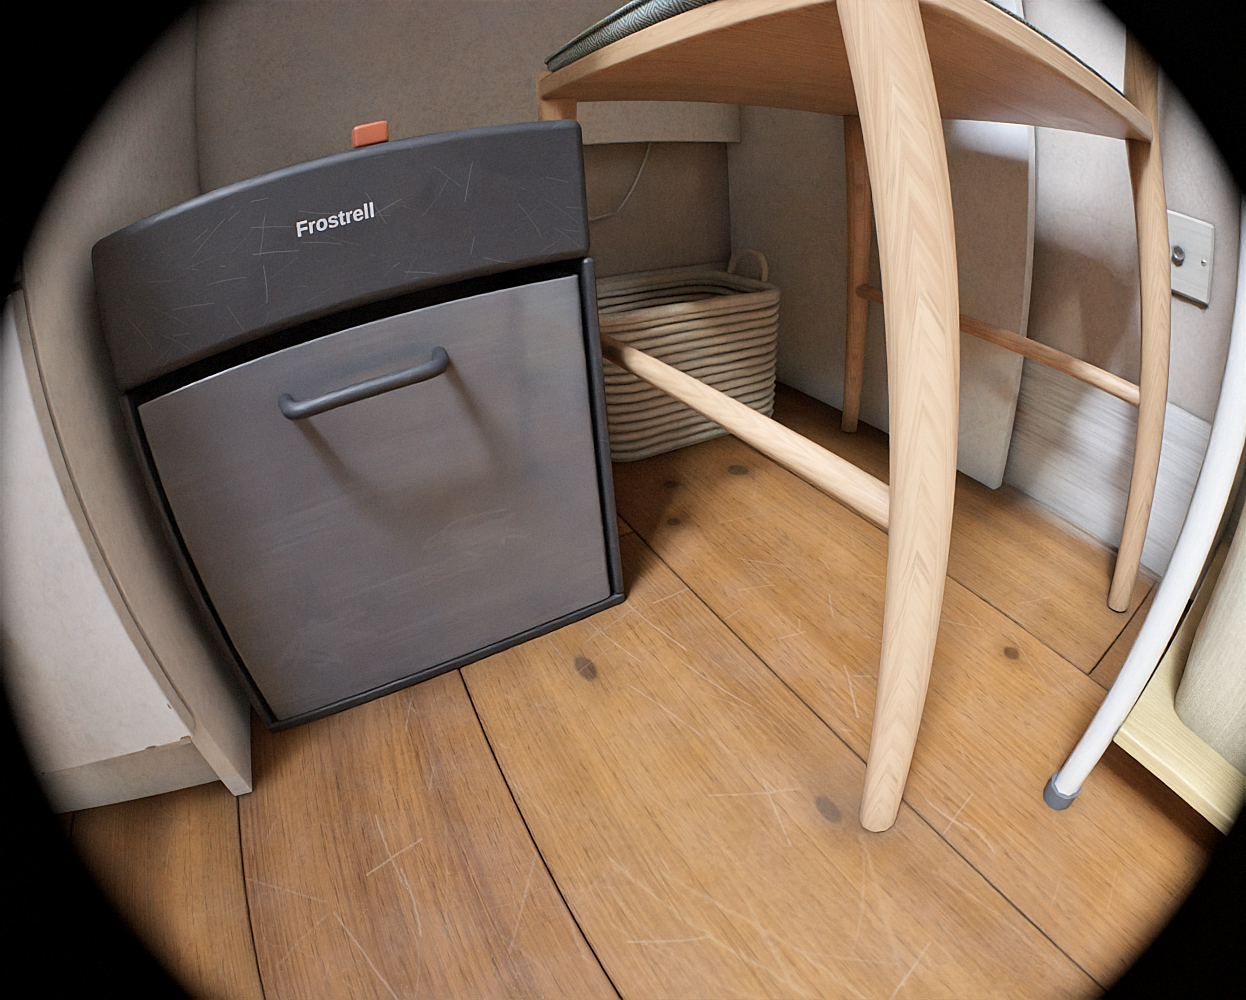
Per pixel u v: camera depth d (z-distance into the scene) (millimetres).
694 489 667
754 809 330
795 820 319
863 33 157
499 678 439
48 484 180
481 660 456
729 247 990
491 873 296
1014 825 282
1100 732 249
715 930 261
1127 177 373
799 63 300
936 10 153
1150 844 229
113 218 256
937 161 171
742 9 210
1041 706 358
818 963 235
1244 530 184
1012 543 535
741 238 913
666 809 335
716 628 475
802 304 840
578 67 353
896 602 244
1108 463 496
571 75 365
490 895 283
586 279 378
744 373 747
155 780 301
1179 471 412
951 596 479
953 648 426
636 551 574
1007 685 383
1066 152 426
